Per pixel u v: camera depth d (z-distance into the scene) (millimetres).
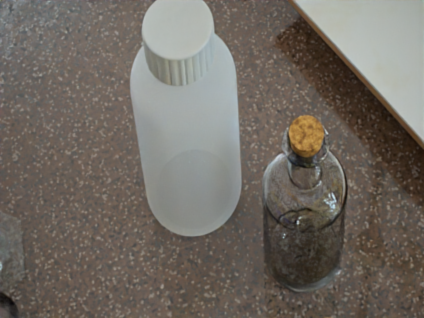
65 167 673
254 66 702
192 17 555
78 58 716
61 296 628
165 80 557
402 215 640
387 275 621
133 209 654
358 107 681
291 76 696
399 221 638
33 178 671
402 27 673
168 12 558
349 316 609
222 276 628
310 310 613
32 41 726
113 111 692
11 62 718
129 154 675
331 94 687
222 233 642
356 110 680
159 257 637
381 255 627
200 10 557
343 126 674
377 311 610
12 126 692
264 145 671
